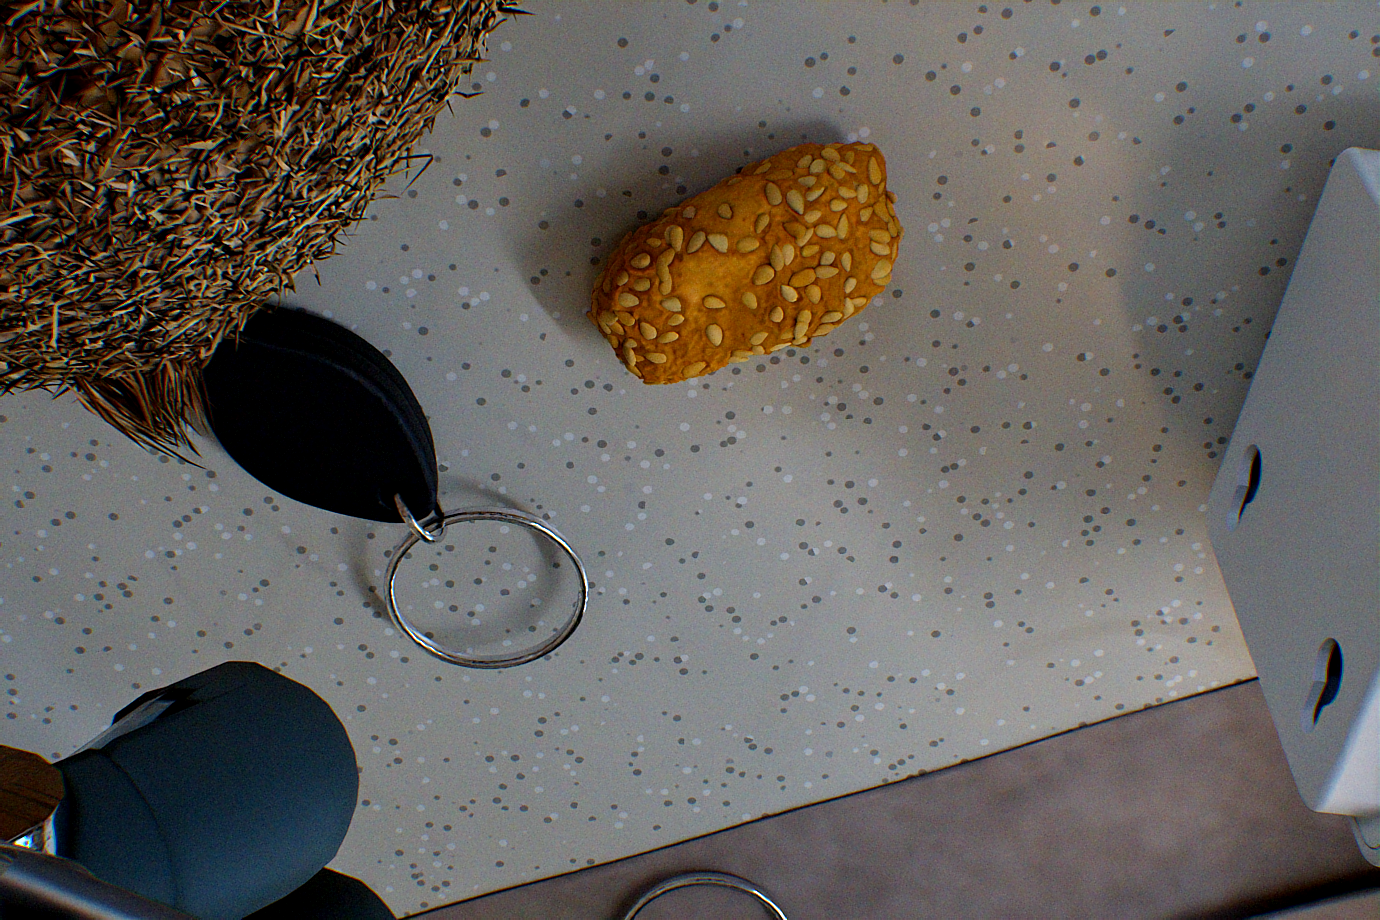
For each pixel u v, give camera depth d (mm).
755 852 357
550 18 275
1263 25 278
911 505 320
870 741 346
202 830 133
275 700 142
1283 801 354
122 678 335
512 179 288
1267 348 298
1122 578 328
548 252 294
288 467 301
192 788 134
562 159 286
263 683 143
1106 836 355
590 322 301
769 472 316
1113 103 284
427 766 346
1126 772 348
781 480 317
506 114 283
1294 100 284
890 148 287
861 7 275
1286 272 299
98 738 140
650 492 317
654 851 358
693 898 360
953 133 286
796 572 326
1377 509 258
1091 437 313
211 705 139
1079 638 335
